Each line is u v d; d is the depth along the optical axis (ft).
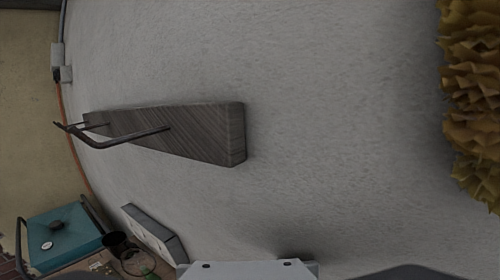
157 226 1.129
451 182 0.239
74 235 1.830
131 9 0.600
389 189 0.322
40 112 2.263
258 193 0.534
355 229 0.391
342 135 0.350
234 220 0.649
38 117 2.251
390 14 0.208
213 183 0.636
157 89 0.645
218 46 0.436
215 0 0.382
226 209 0.651
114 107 0.955
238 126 0.444
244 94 0.447
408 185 0.296
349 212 0.390
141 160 0.938
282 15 0.317
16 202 1.980
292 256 0.550
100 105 1.118
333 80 0.322
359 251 0.399
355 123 0.327
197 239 0.913
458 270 0.229
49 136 2.479
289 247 0.542
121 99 0.865
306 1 0.277
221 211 0.673
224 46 0.426
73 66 1.487
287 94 0.387
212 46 0.446
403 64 0.237
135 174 1.078
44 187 2.456
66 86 2.006
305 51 0.328
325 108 0.352
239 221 0.635
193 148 0.505
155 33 0.556
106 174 1.657
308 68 0.340
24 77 1.860
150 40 0.584
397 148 0.293
